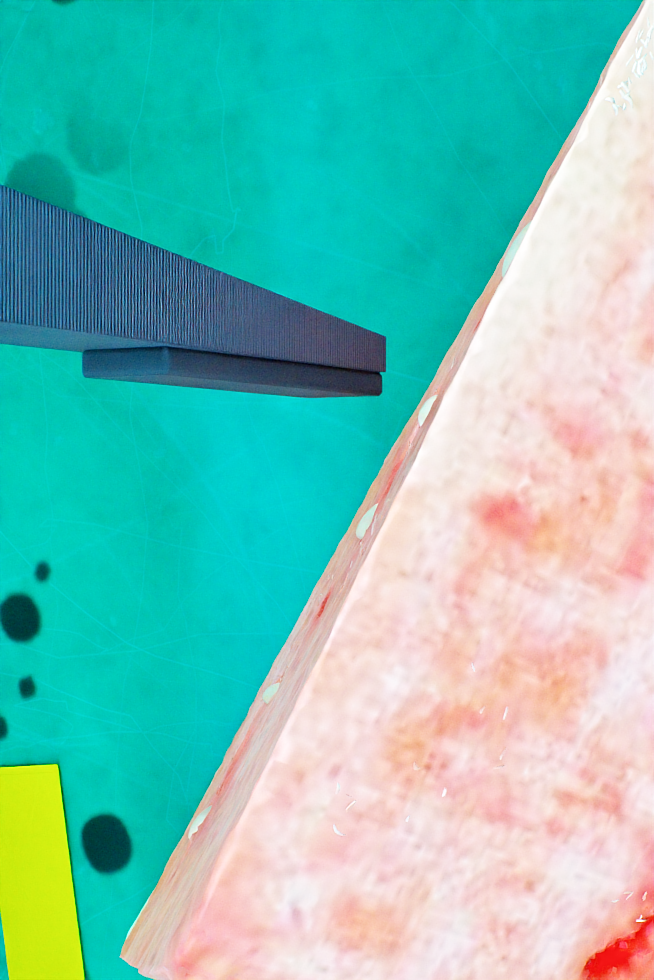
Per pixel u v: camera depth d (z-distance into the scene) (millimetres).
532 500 147
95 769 255
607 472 151
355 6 231
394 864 149
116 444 250
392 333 232
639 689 162
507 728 153
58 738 257
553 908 162
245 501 242
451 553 144
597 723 160
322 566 238
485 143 225
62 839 257
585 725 159
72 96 249
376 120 231
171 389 246
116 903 255
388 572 140
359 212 233
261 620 242
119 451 250
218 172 241
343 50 232
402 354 231
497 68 224
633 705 162
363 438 234
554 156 221
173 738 249
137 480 249
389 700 144
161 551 248
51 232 128
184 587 247
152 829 252
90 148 249
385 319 232
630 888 168
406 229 230
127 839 253
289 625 241
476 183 226
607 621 157
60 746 257
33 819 259
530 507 147
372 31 230
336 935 148
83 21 248
